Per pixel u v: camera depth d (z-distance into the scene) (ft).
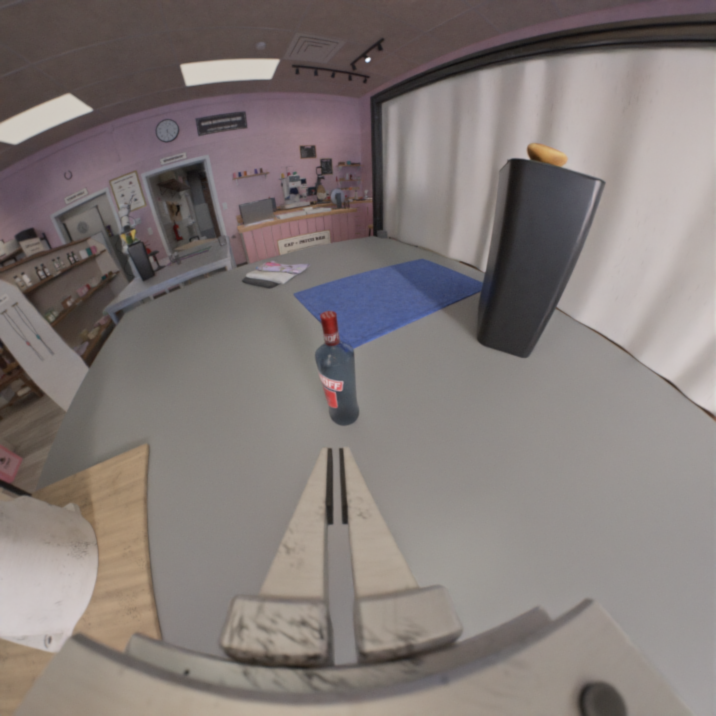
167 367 1.212
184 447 0.795
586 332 1.387
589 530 0.450
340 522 0.619
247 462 0.775
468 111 1.432
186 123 5.746
